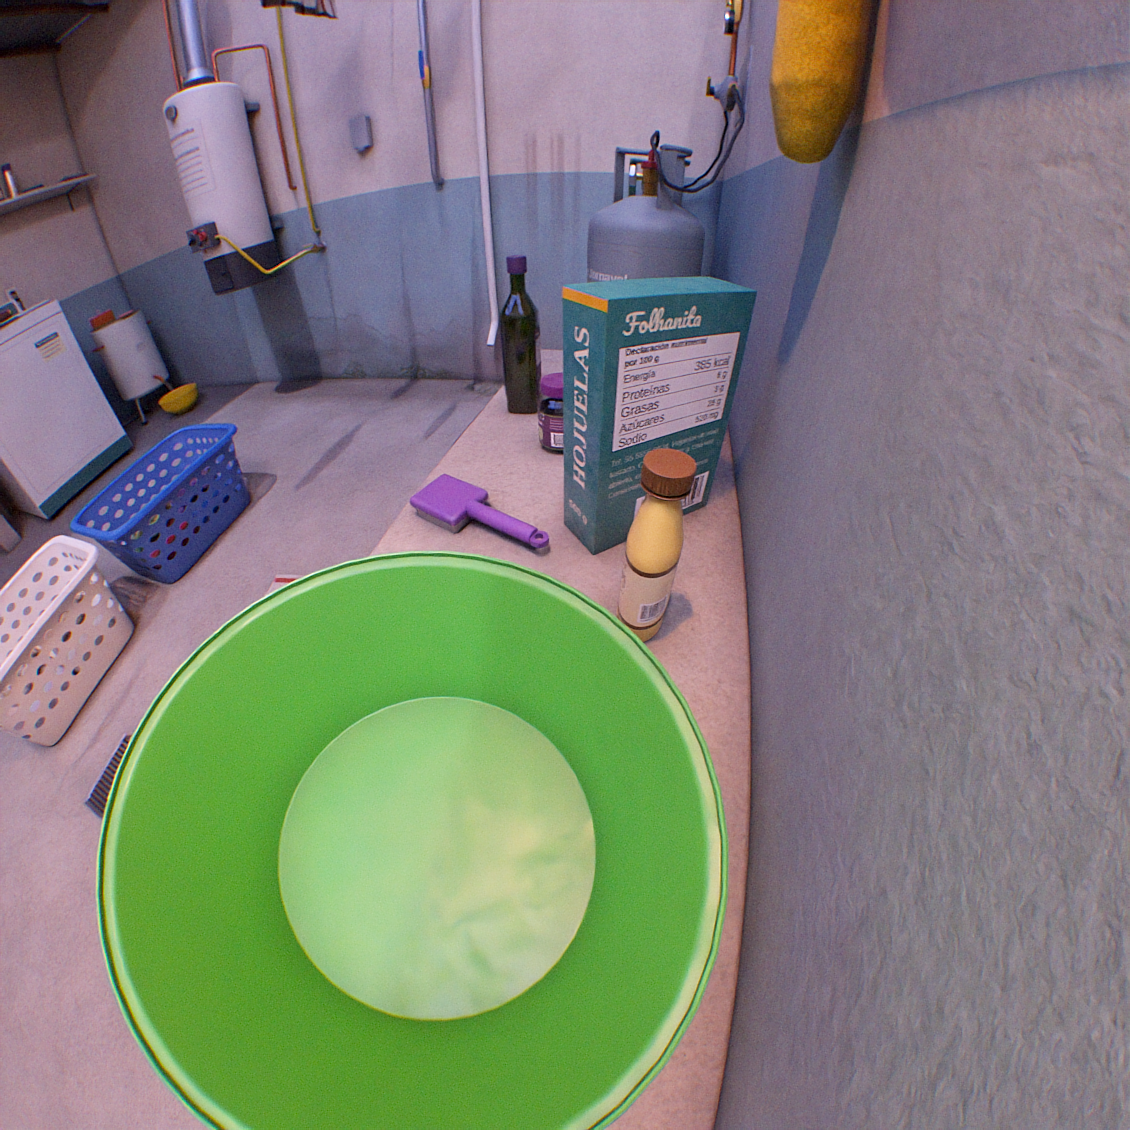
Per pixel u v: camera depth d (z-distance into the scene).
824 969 0.147
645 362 0.360
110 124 0.969
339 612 0.321
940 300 0.148
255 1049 0.129
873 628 0.199
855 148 0.214
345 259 1.581
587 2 0.758
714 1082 0.176
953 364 0.143
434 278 1.609
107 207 1.328
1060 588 0.086
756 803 0.307
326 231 1.486
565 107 1.047
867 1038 0.099
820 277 0.311
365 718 0.362
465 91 1.032
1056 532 0.090
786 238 0.416
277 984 0.183
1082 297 0.070
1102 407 0.070
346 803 0.309
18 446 1.082
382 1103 0.123
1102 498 0.072
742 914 0.258
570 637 0.304
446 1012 0.209
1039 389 0.095
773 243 0.478
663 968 0.161
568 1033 0.163
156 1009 0.112
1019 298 0.098
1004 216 0.096
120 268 1.634
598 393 0.364
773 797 0.278
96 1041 0.292
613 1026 0.150
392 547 0.520
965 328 0.133
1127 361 0.059
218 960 0.168
